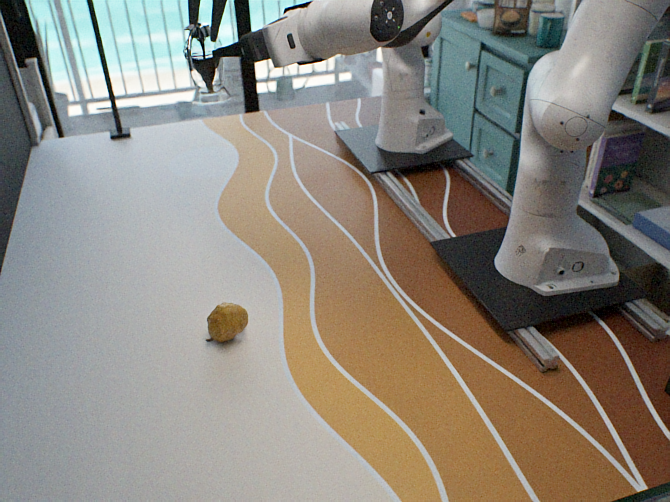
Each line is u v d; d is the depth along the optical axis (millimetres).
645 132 1925
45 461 853
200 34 1111
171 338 1066
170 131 1880
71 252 1310
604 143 1904
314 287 1182
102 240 1348
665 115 1687
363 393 946
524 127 1045
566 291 1087
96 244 1335
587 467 823
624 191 2035
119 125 1843
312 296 1158
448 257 1193
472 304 1126
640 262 2197
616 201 1972
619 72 883
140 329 1089
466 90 2385
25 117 1775
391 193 1475
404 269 1226
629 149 1942
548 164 1006
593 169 1988
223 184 1565
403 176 1579
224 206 1466
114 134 1839
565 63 893
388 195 1493
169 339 1064
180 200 1497
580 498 784
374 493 798
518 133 2119
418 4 944
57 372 1002
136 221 1416
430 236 1305
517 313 1044
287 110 2011
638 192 1997
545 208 1033
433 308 1119
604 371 974
